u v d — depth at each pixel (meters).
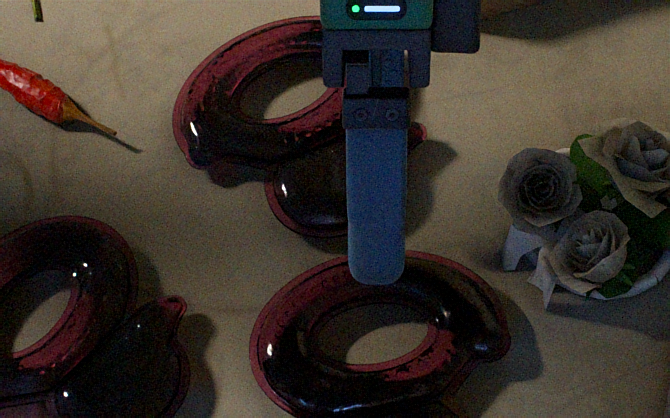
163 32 0.673
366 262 0.508
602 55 0.652
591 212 0.587
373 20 0.475
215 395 0.584
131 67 0.664
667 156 0.594
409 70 0.483
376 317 0.597
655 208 0.580
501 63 0.653
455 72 0.652
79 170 0.639
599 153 0.590
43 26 0.679
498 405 0.575
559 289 0.598
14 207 0.632
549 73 0.649
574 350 0.584
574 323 0.590
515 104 0.642
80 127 0.650
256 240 0.617
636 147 0.586
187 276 0.611
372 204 0.497
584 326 0.589
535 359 0.583
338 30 0.478
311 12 0.673
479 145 0.633
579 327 0.589
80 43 0.673
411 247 0.611
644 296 0.594
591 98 0.641
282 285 0.606
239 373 0.588
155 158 0.640
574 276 0.579
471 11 0.500
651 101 0.639
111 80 0.661
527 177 0.593
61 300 0.609
